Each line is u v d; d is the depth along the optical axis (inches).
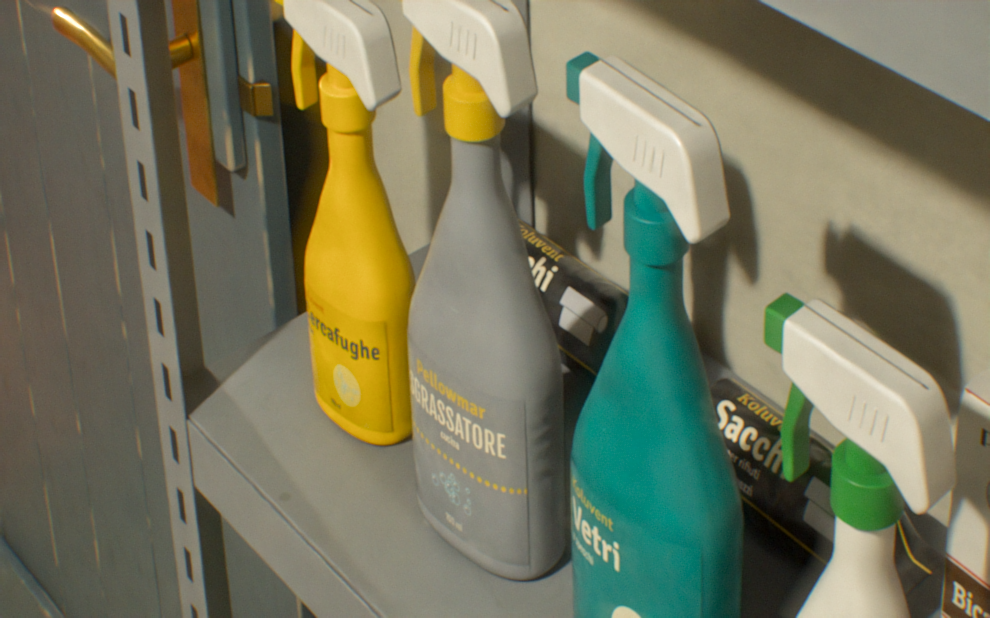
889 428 31.47
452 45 38.70
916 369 31.65
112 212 66.20
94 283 69.50
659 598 37.43
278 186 56.74
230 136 55.81
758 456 42.33
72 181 68.43
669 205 34.59
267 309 58.31
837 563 33.43
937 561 40.82
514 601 42.09
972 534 37.55
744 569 42.51
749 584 42.13
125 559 75.20
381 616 42.06
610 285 47.13
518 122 52.81
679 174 34.11
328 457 46.21
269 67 55.18
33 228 73.08
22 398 79.97
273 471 45.91
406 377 45.75
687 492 36.43
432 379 41.80
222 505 47.40
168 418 48.42
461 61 38.64
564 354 47.40
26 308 76.35
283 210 57.15
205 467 47.60
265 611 65.14
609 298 46.66
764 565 42.57
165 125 46.28
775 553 42.85
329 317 45.62
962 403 36.86
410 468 45.74
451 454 42.13
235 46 54.97
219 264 60.23
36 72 68.28
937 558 40.90
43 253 72.96
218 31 54.43
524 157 53.06
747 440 42.63
